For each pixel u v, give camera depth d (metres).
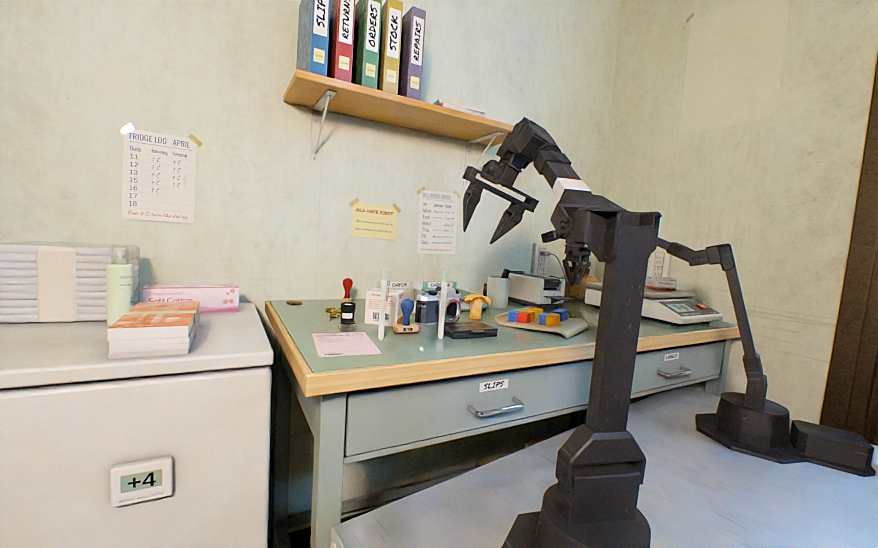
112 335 0.544
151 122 0.905
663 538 0.539
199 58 0.935
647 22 1.514
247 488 0.640
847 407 0.998
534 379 0.802
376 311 0.869
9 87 0.782
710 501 0.627
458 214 1.345
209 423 0.601
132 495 0.550
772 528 0.571
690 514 0.593
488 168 0.782
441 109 1.036
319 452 0.595
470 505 0.583
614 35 1.615
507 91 1.385
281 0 1.006
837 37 1.031
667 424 0.904
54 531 0.521
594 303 1.315
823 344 1.052
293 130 1.058
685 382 1.105
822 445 0.766
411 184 1.246
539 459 0.721
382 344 0.720
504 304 1.190
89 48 0.835
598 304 1.302
